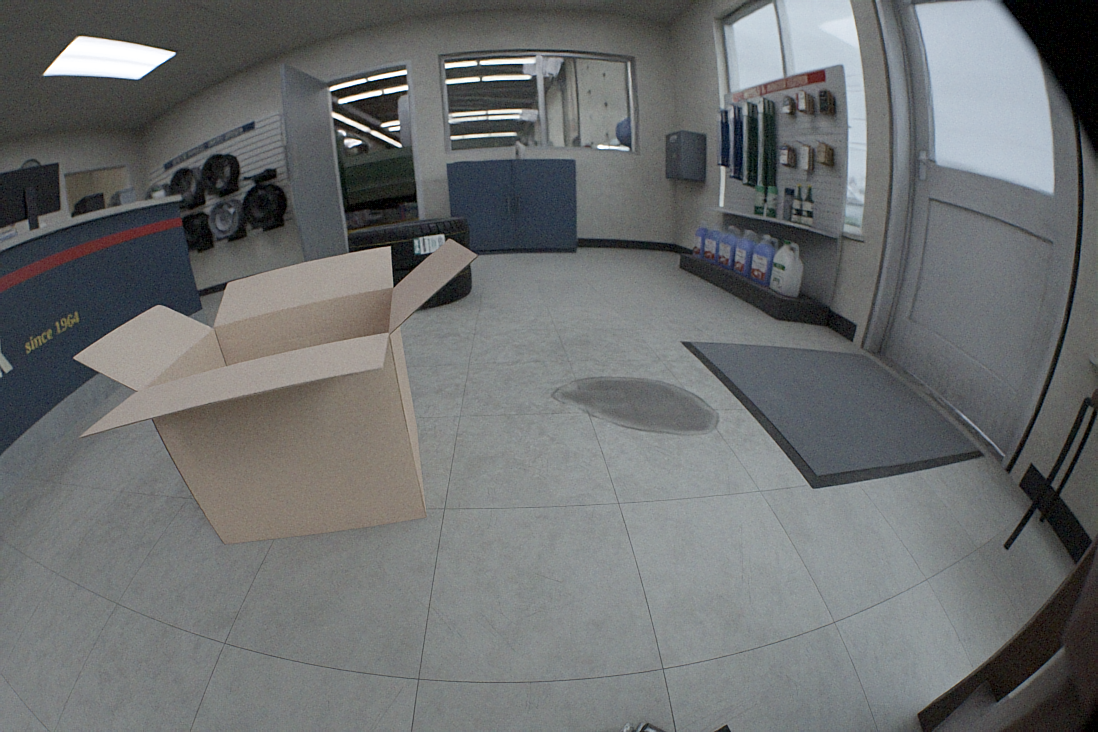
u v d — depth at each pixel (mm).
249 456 508
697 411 861
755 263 1703
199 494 524
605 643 427
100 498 696
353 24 2078
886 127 643
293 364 382
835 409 808
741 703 317
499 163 2700
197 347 588
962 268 588
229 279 3714
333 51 2322
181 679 363
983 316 532
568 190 2799
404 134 7715
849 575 415
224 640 430
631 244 3424
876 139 738
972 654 180
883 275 1008
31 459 852
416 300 483
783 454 693
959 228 535
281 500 563
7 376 713
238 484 530
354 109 9829
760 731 279
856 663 296
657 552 538
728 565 494
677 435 786
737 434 770
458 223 1629
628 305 1647
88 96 1193
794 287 1466
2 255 568
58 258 891
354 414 510
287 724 340
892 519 474
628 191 3121
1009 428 448
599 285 2000
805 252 1513
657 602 466
